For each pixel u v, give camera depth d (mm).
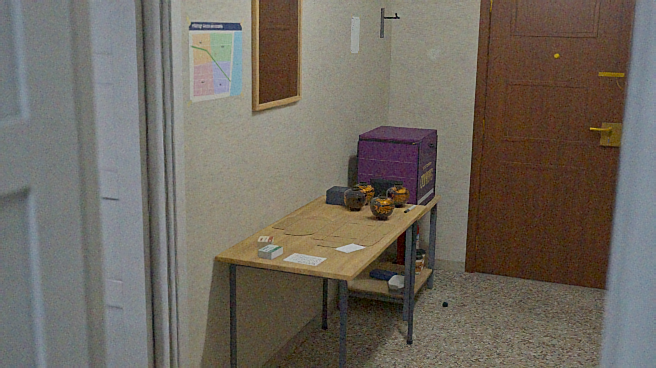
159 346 2957
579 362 3937
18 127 1086
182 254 2879
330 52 4144
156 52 2690
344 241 3345
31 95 1103
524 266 5151
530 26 4836
